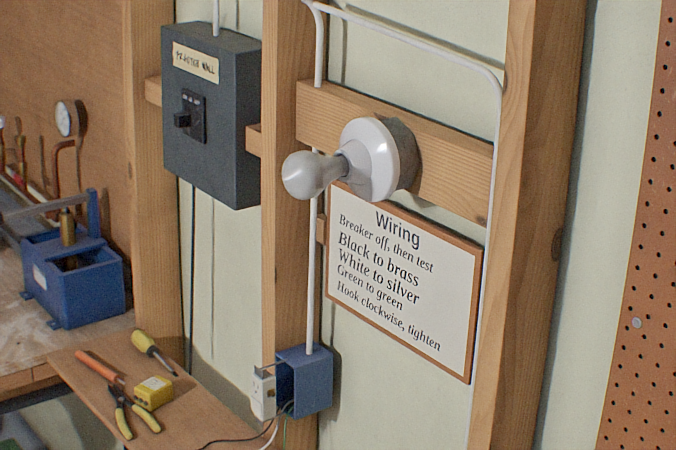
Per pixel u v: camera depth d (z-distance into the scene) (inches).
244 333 75.05
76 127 85.97
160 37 72.35
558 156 45.73
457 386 57.06
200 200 75.75
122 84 80.25
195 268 78.88
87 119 87.39
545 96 43.76
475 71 50.39
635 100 43.01
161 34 67.59
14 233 100.00
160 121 74.82
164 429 68.51
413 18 53.03
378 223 57.42
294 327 65.01
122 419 68.45
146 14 70.96
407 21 53.45
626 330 45.07
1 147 98.80
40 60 93.77
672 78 40.03
